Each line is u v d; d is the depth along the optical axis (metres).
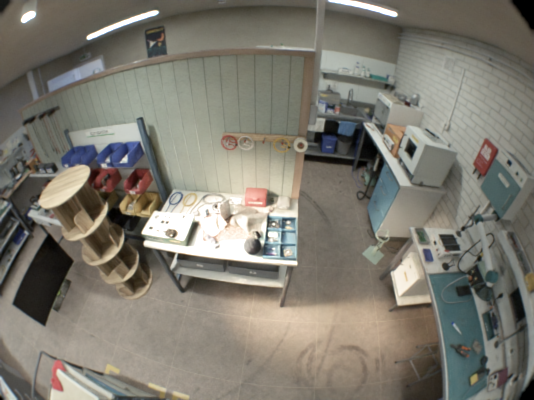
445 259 1.268
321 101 2.854
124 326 1.638
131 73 1.101
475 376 0.569
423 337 1.501
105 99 1.227
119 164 1.256
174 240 1.315
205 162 1.555
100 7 0.881
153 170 1.510
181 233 1.332
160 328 1.678
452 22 0.841
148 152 1.400
